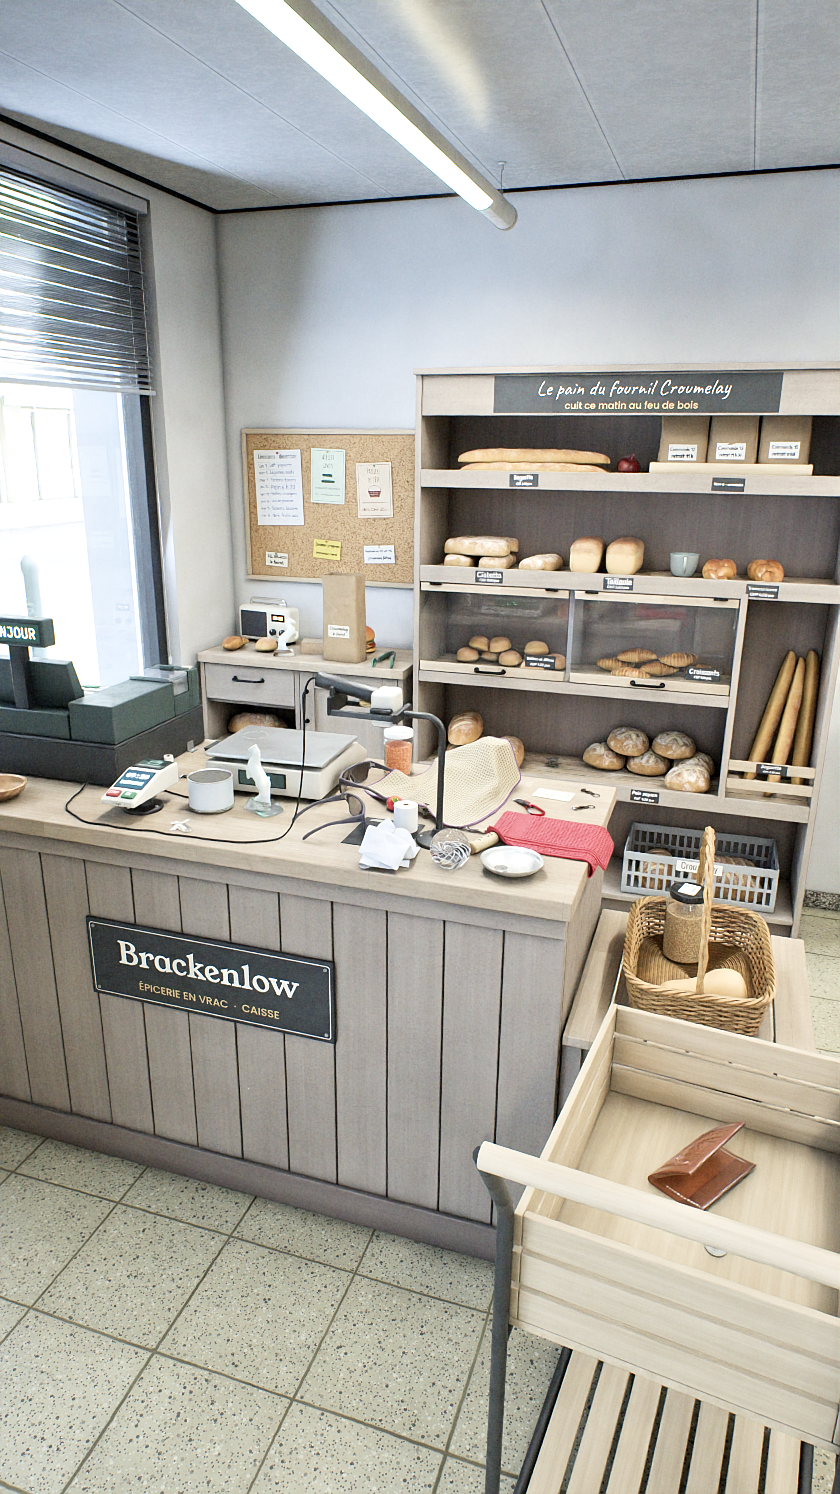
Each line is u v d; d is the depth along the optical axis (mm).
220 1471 1652
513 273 3377
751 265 3135
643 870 3561
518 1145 1980
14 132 2659
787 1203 1444
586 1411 1760
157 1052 2240
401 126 2103
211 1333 1907
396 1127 2071
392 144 2802
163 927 2121
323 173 3111
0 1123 2478
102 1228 2159
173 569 3660
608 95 2393
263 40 2083
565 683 3364
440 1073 1993
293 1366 1841
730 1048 1572
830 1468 1665
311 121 2607
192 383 3634
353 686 1919
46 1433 1713
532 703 3791
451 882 1790
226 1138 2248
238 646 3850
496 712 3852
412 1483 1636
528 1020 1883
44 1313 1948
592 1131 1592
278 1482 1635
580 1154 1515
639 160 2939
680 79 2285
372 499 3772
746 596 3083
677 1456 1576
